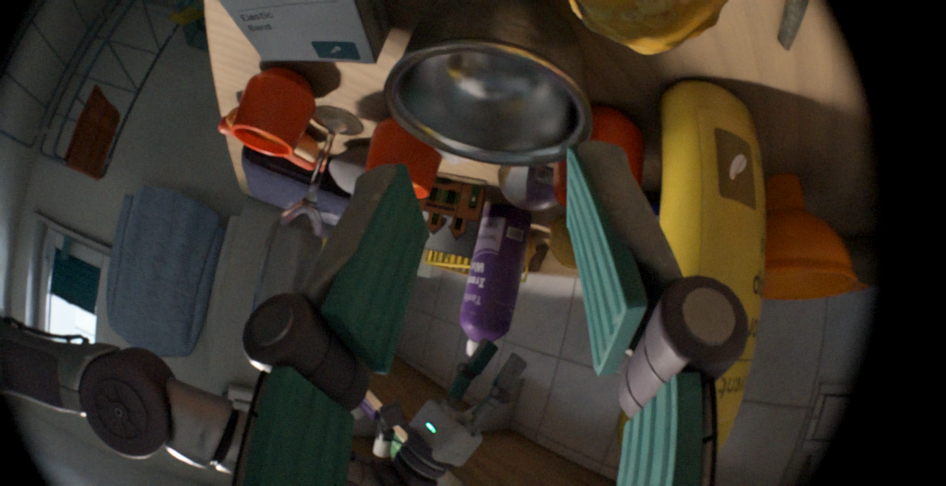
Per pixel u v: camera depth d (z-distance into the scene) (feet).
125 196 3.309
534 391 1.779
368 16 0.442
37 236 2.508
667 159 0.445
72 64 2.575
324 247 0.206
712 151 0.367
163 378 0.696
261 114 0.691
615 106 0.590
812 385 0.471
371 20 0.457
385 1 0.482
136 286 3.320
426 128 0.584
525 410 1.776
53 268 2.816
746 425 0.689
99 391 0.479
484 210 1.540
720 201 0.349
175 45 3.817
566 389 1.597
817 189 0.422
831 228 0.298
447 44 0.337
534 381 1.808
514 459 1.357
